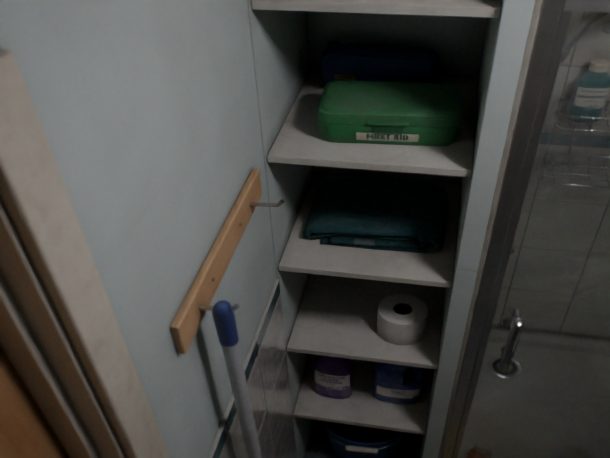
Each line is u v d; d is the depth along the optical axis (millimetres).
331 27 1478
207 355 1075
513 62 1034
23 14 511
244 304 1260
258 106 1181
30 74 529
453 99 1268
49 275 576
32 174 527
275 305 1504
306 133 1336
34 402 717
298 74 1454
